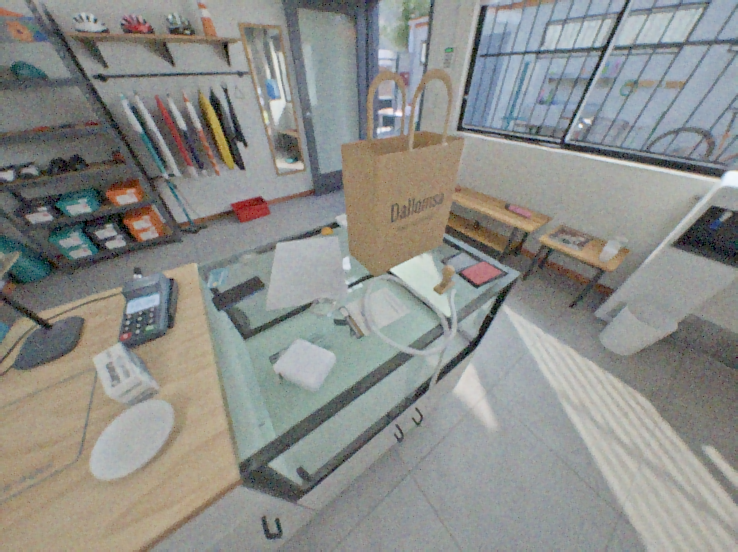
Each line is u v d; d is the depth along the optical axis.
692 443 1.077
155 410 0.387
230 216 2.987
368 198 0.528
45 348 0.480
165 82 2.095
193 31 1.878
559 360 1.416
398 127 7.891
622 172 1.501
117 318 0.559
